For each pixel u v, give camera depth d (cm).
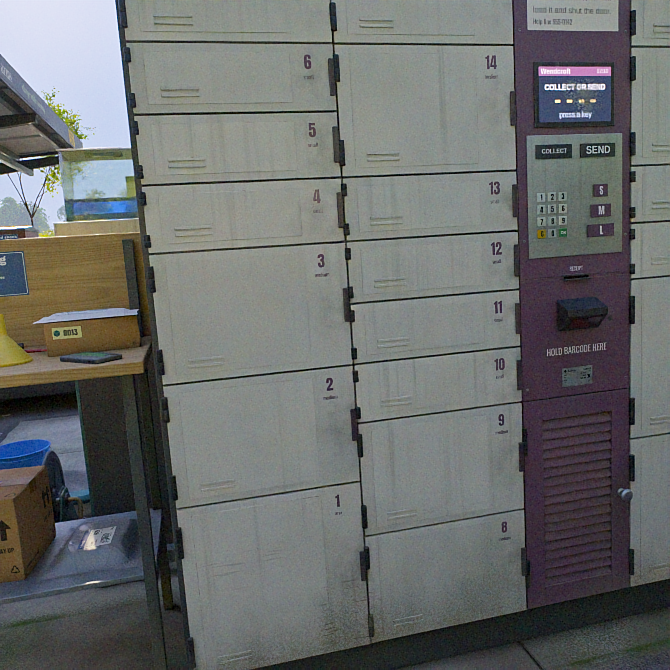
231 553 146.9
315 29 136.6
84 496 269.4
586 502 169.8
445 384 154.5
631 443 170.1
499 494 162.1
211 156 134.7
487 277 153.7
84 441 225.5
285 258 141.2
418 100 144.0
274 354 143.4
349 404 149.2
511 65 148.3
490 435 159.3
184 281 136.7
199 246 136.6
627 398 168.0
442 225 149.1
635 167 159.8
